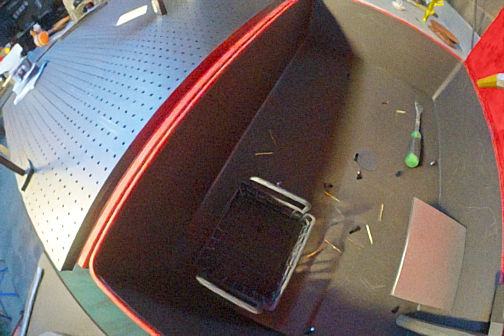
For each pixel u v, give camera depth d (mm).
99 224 163
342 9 445
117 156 265
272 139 426
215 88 250
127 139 278
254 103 418
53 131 304
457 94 346
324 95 480
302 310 284
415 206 252
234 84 295
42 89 398
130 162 290
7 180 1204
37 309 306
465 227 223
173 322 157
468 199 244
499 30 148
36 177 258
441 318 177
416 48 402
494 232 148
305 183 382
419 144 381
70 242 208
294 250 325
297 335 264
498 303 69
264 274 314
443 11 454
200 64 349
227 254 329
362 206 357
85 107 322
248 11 446
